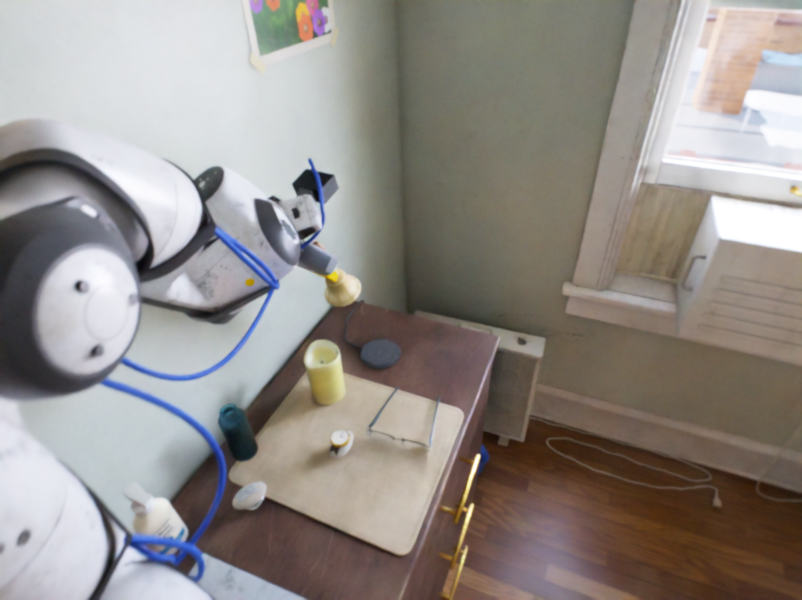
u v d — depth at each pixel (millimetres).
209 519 464
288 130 974
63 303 224
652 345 1597
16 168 272
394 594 725
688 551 1543
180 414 385
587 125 1274
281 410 1017
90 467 700
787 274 1131
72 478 319
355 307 1282
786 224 1179
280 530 812
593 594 1457
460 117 1404
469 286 1768
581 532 1614
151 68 653
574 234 1476
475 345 1161
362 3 1128
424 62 1351
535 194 1451
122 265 266
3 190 279
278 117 935
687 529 1602
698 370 1580
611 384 1769
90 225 255
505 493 1742
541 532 1621
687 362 1579
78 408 662
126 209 333
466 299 1812
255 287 626
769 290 1171
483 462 1695
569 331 1704
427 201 1624
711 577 1475
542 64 1230
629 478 1766
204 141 773
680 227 1445
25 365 216
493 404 1870
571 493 1730
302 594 729
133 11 608
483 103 1352
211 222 418
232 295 619
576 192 1395
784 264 1120
